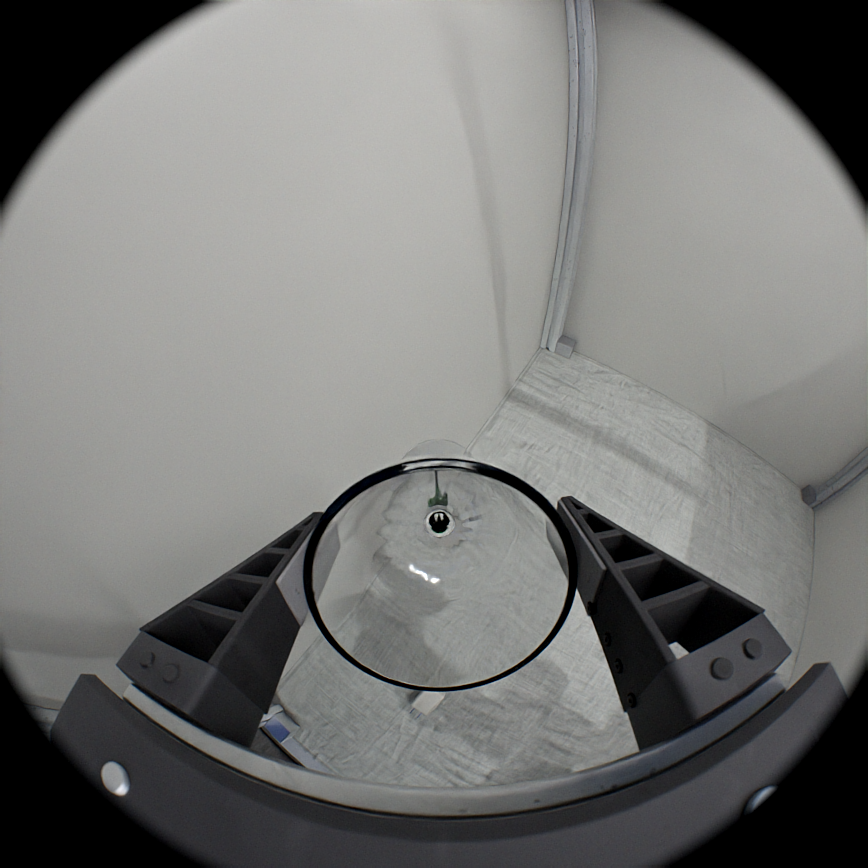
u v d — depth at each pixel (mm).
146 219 63
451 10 62
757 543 368
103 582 93
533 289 484
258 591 57
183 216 77
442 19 68
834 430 253
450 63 108
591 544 66
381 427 297
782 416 371
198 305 107
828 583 200
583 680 325
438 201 199
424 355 300
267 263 126
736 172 174
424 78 109
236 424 157
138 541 116
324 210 134
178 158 57
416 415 346
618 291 508
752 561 353
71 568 72
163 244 76
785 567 314
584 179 351
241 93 54
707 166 206
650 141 241
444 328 307
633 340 565
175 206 71
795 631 222
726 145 151
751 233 229
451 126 156
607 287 519
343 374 218
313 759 272
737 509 420
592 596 61
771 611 278
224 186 83
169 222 73
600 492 495
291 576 68
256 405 165
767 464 455
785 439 387
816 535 307
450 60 105
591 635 364
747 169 154
